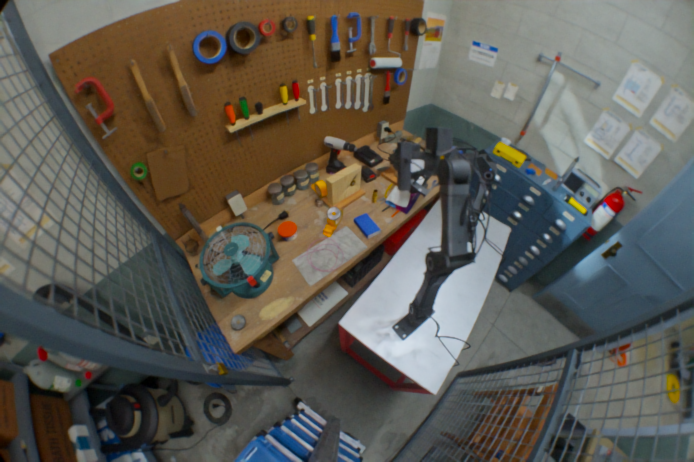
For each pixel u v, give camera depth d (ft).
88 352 0.632
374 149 5.152
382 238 3.630
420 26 3.581
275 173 3.861
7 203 0.939
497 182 4.741
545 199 3.974
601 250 3.602
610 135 2.902
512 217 4.879
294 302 2.944
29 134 0.927
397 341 2.684
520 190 4.368
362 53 3.350
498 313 5.726
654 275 2.632
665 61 1.317
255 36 1.995
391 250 5.724
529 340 5.168
